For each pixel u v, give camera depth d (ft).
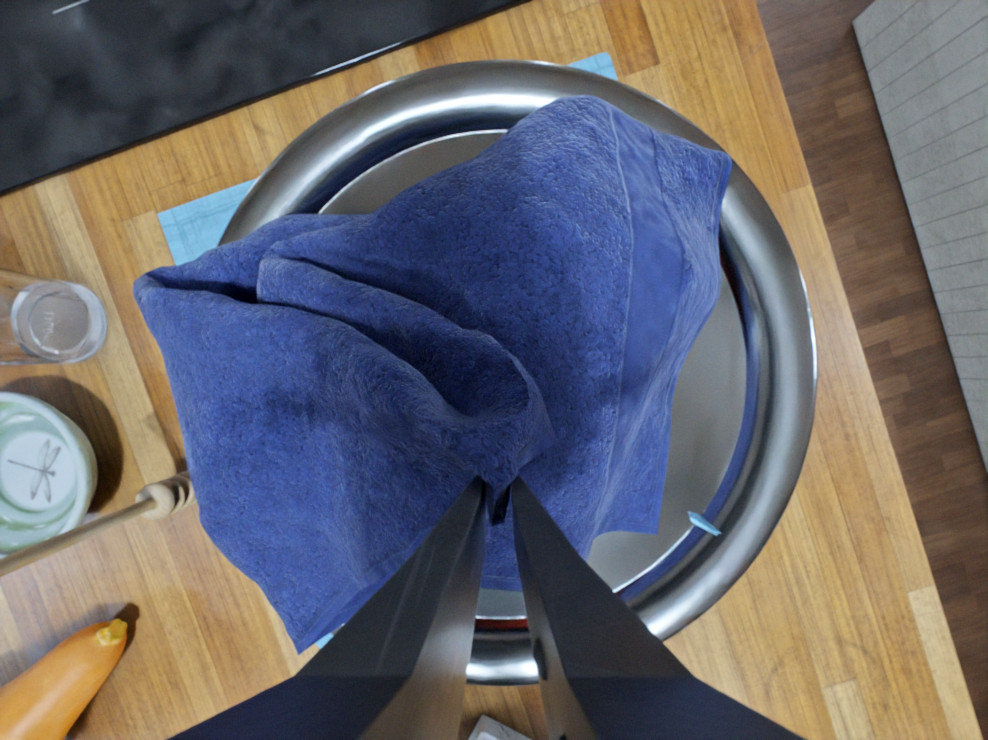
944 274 3.401
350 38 0.582
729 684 0.628
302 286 0.434
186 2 0.584
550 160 0.406
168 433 0.625
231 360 0.448
